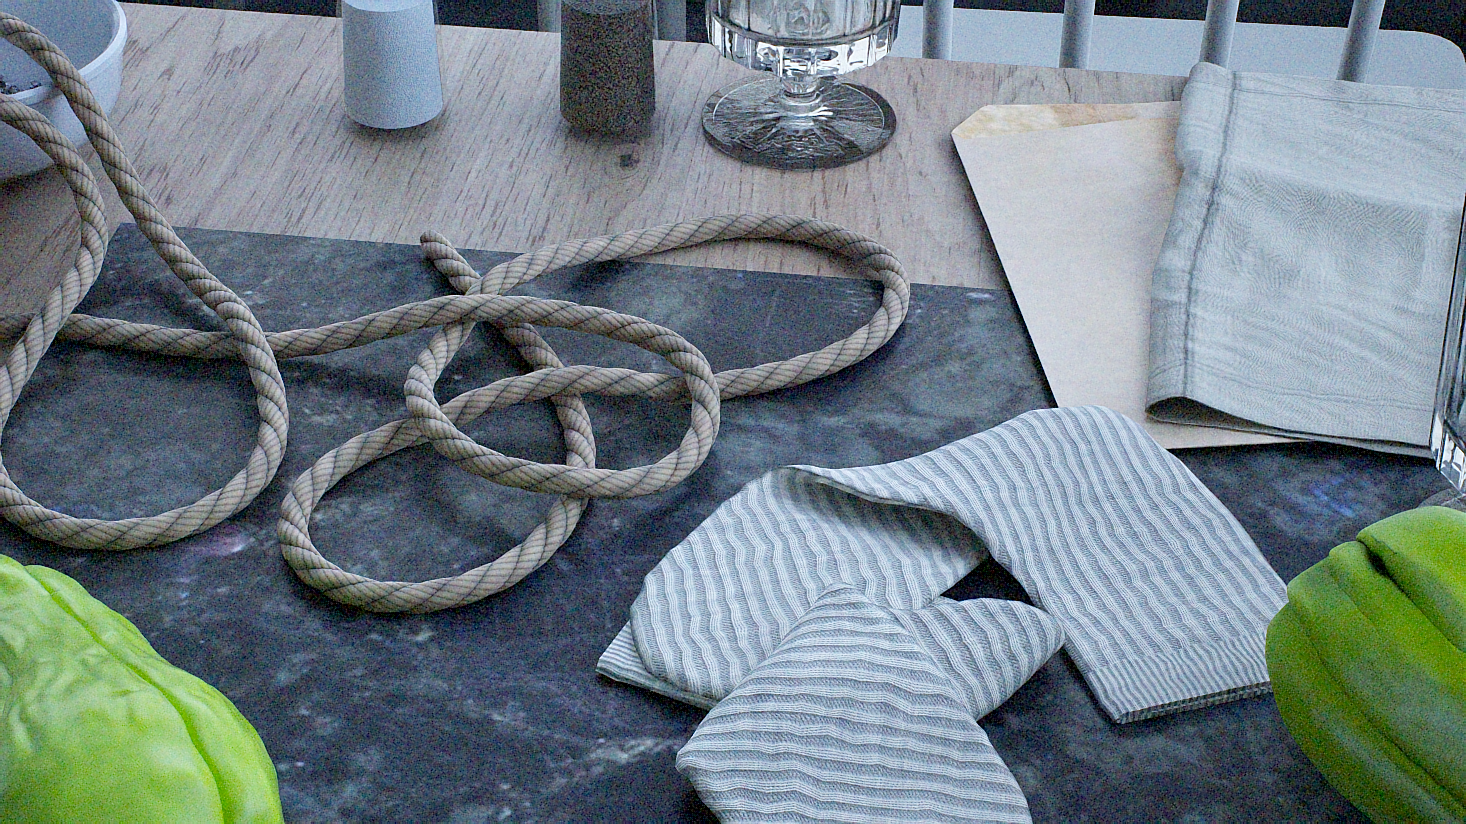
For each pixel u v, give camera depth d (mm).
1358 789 632
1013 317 858
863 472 766
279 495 771
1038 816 664
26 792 586
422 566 744
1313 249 880
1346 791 639
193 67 998
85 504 766
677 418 807
